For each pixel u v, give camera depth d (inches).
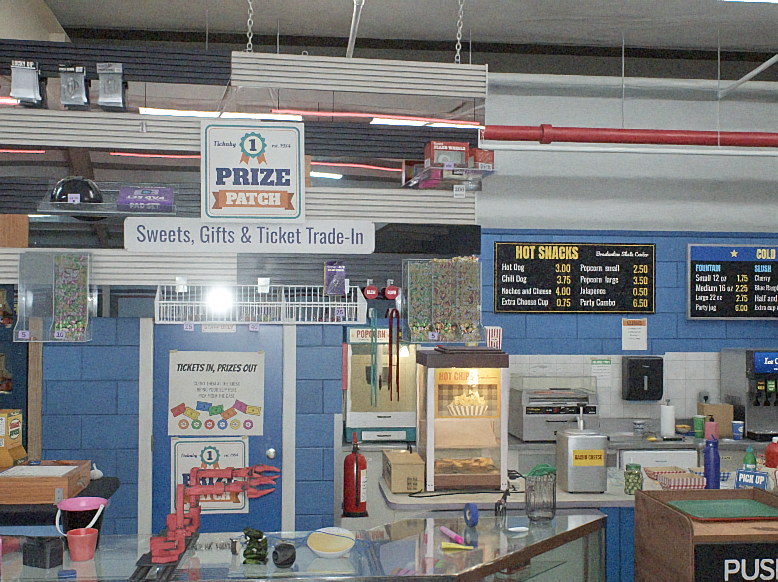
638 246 283.46
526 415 258.04
